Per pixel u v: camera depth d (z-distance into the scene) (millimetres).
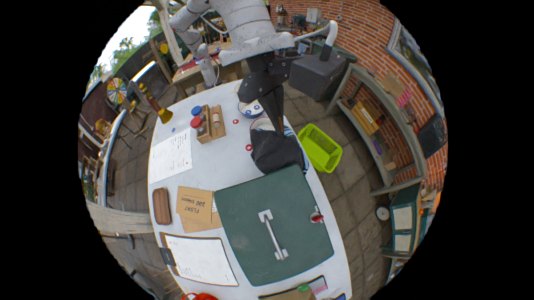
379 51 449
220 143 413
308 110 1485
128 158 1142
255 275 143
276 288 158
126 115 1792
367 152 1164
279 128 254
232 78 1452
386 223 624
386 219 545
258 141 346
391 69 436
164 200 296
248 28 89
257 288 160
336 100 1189
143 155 1179
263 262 164
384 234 544
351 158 1137
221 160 382
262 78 152
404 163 591
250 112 473
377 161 793
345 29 668
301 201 233
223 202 234
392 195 721
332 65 72
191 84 828
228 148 403
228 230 203
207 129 391
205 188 335
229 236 196
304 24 1245
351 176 1033
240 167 370
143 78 1177
